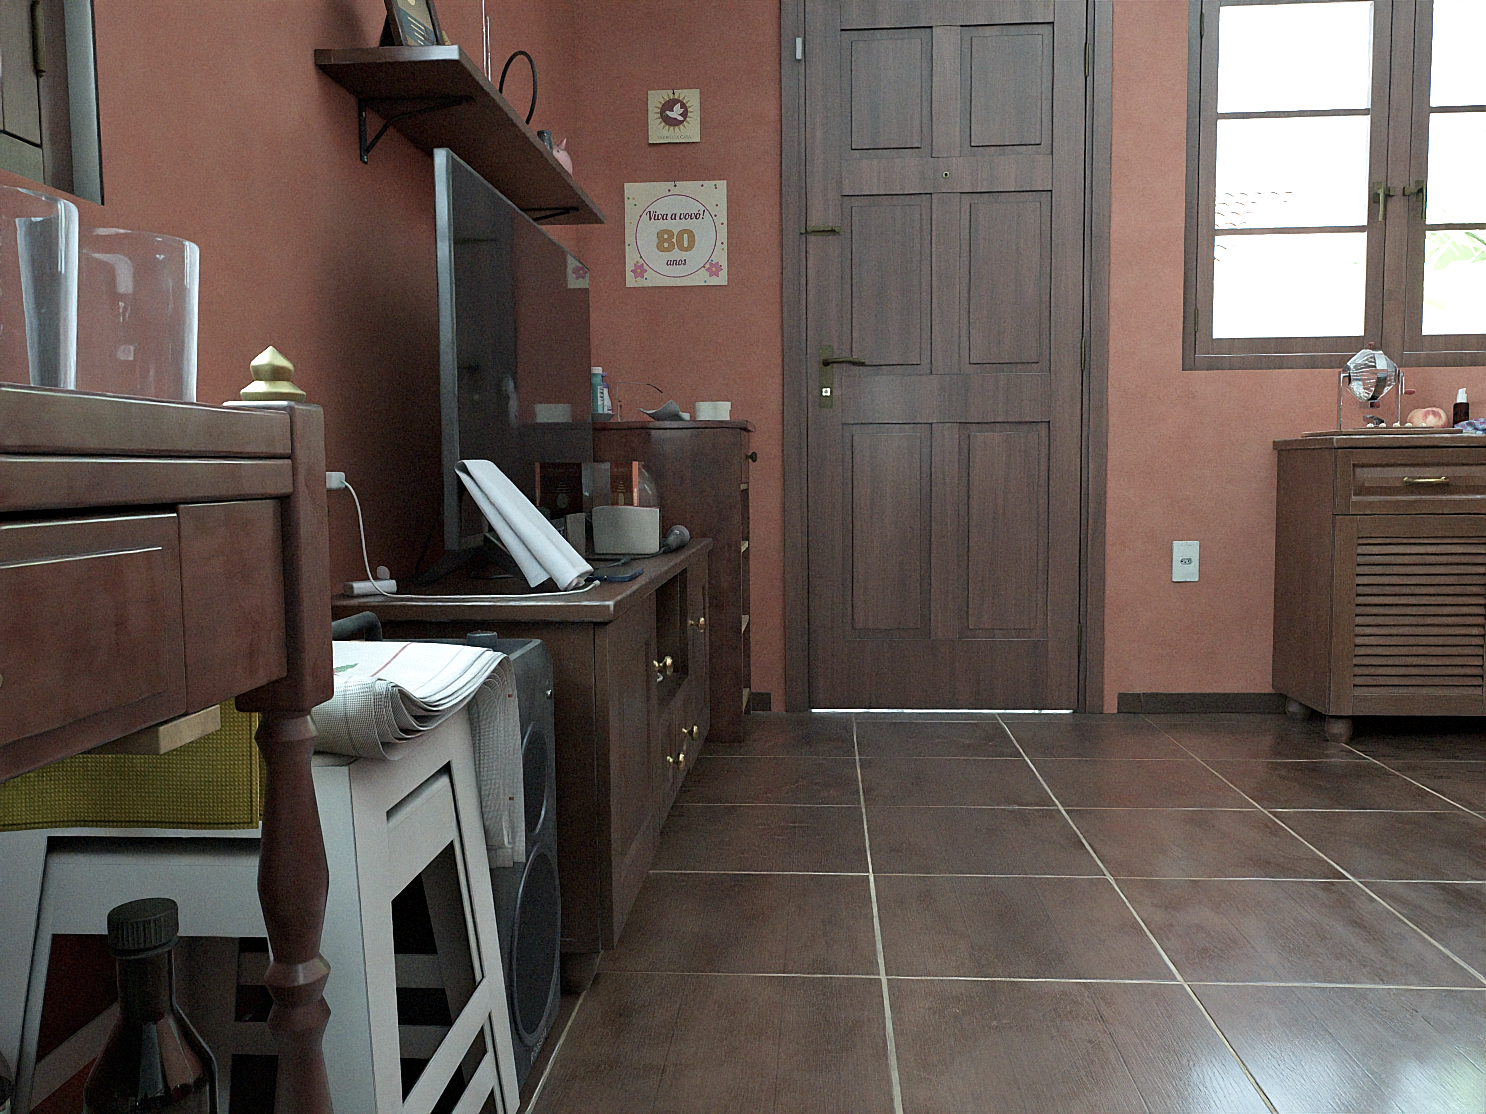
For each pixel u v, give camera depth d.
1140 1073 1.393
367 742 0.839
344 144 1.739
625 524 2.328
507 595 1.571
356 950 0.846
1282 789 2.602
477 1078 1.091
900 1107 1.327
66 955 1.092
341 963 0.846
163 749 0.493
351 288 1.762
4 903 0.861
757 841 2.274
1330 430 3.314
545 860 1.424
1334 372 3.301
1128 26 3.264
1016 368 3.369
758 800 2.555
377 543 1.860
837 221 3.359
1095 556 3.373
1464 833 2.281
